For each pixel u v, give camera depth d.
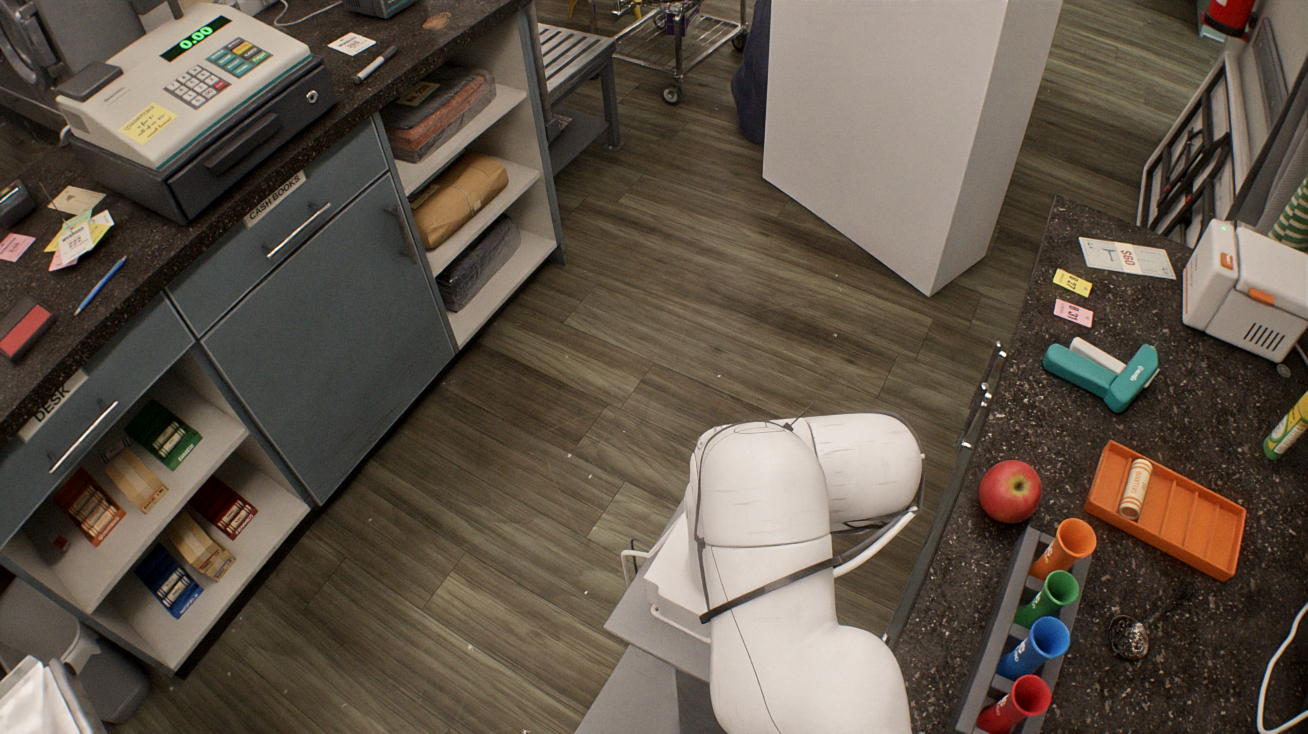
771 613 0.431
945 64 1.733
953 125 1.818
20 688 0.701
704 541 0.502
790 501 0.438
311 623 1.693
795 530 0.437
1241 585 0.727
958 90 1.744
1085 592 0.747
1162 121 2.850
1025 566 0.732
